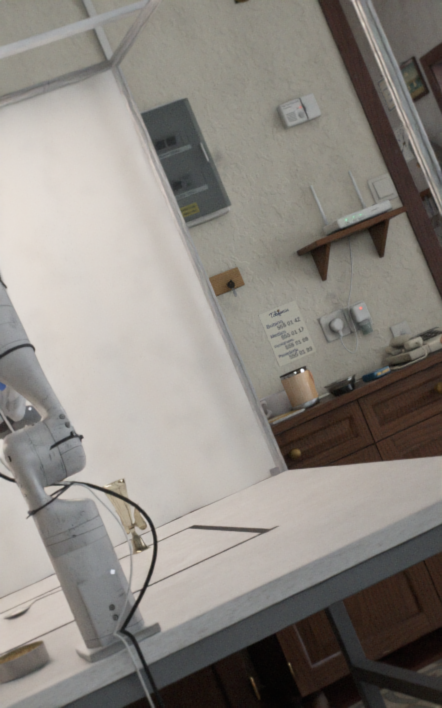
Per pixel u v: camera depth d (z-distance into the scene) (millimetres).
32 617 2677
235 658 3602
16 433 2001
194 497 3374
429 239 4397
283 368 4221
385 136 4393
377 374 3963
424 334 4206
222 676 3586
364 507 2346
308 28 4374
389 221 4379
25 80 4090
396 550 2099
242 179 4252
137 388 3366
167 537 3054
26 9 4115
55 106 3379
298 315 4253
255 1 4331
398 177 4390
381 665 3263
